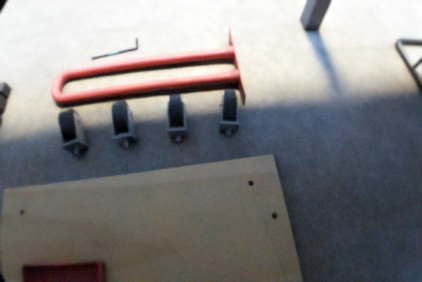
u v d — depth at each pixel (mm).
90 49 450
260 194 324
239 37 476
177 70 433
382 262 305
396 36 514
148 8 508
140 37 467
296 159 367
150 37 468
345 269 301
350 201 342
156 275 276
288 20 508
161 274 277
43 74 421
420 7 594
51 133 369
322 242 316
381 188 352
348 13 536
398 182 357
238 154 367
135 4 514
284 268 285
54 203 305
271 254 292
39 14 503
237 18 502
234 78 403
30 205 301
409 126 404
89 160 352
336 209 336
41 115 383
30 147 356
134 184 322
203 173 333
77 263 261
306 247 313
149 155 360
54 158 351
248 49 463
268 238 300
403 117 412
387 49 490
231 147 372
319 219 330
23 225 288
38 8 514
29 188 311
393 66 468
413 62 480
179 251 289
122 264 279
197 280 276
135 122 383
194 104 403
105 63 411
